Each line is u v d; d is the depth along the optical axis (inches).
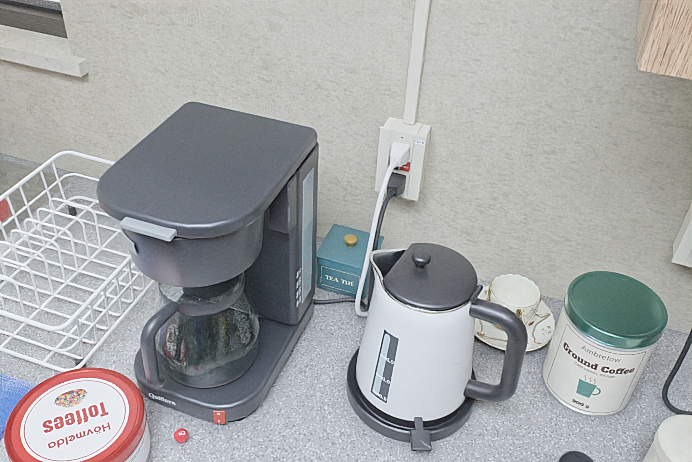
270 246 35.80
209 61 42.75
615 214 39.36
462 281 32.11
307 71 40.79
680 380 39.34
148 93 45.90
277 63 41.17
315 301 42.66
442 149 40.74
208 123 34.02
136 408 32.86
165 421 35.59
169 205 28.61
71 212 48.31
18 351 38.77
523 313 39.30
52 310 40.12
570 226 40.82
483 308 31.76
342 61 39.62
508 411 37.09
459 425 35.66
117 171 30.39
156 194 29.18
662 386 38.94
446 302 31.10
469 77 37.56
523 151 39.03
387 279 32.13
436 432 34.84
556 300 44.09
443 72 37.90
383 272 34.67
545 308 42.24
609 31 33.71
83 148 51.07
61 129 50.70
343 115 41.71
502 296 42.06
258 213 29.16
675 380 39.33
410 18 36.76
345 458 34.37
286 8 38.88
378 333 33.32
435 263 32.89
